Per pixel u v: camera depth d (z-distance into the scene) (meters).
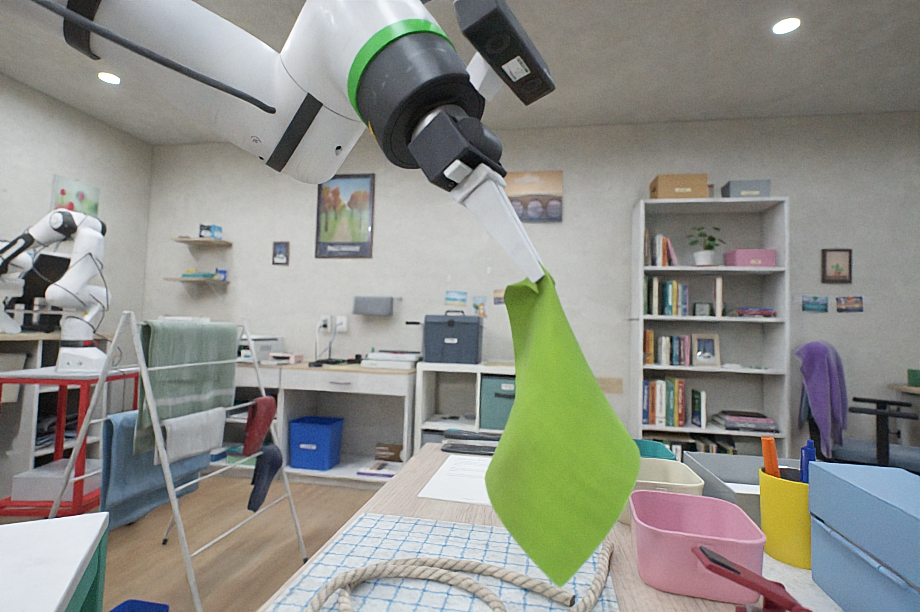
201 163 3.668
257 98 0.440
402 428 3.241
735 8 1.987
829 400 2.275
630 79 2.566
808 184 2.894
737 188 2.738
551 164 3.182
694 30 2.138
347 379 2.821
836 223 2.855
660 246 2.779
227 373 1.870
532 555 0.293
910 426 2.727
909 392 2.635
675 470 0.642
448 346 2.878
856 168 2.852
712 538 0.403
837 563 0.439
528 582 0.407
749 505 0.594
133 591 1.684
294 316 3.455
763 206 2.789
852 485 0.420
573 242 3.127
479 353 2.913
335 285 3.412
